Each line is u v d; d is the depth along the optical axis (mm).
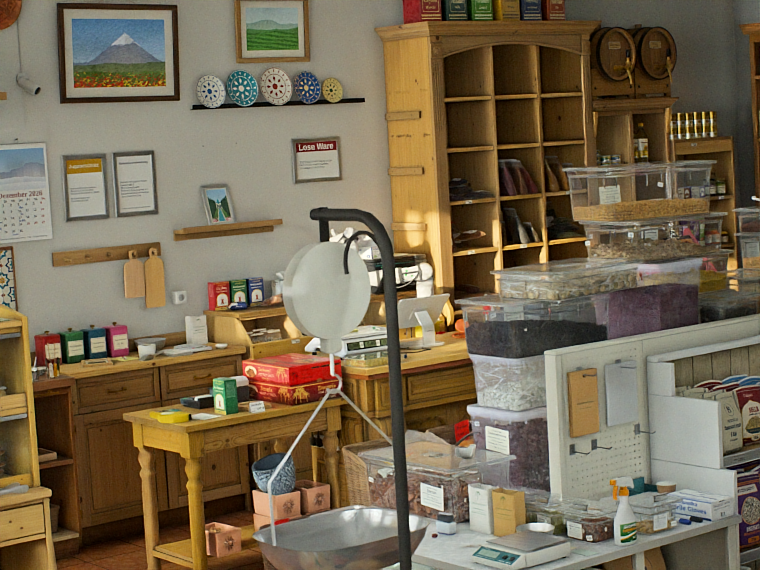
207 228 9146
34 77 8583
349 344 8000
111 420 8461
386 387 7831
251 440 7514
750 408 6058
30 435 6109
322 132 9736
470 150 9883
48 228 8654
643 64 10743
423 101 9743
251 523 8732
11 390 6196
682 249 6574
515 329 5921
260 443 9004
